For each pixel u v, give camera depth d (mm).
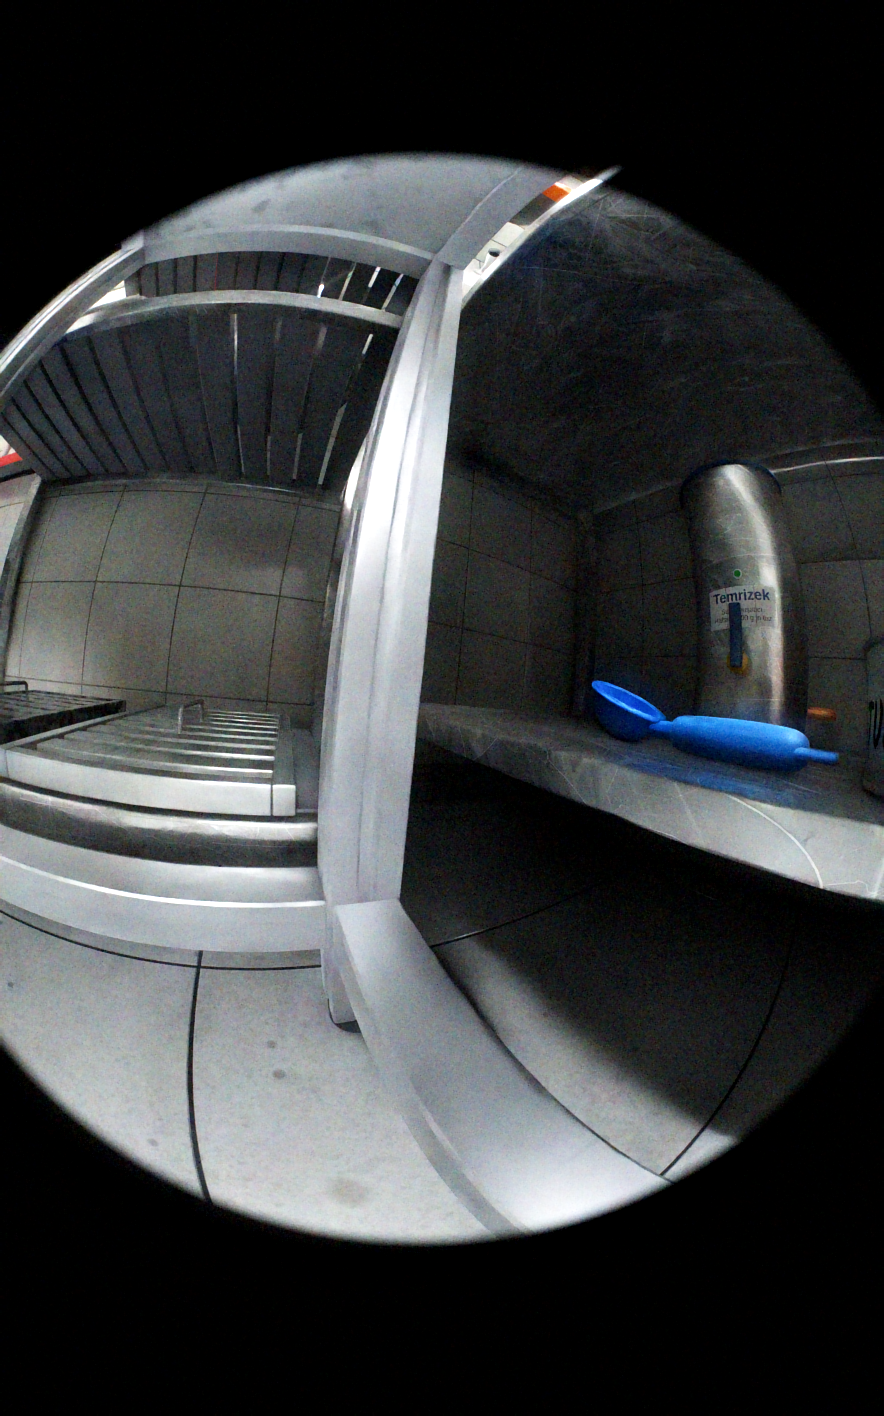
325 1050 125
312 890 144
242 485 461
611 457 549
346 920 126
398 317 172
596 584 808
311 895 140
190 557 464
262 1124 51
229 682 518
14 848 65
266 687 548
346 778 136
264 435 353
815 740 295
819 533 242
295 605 559
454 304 137
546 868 422
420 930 280
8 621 266
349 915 130
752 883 274
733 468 208
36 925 92
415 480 141
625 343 235
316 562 568
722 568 255
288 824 180
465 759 736
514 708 787
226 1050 99
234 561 502
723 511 237
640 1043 110
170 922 102
